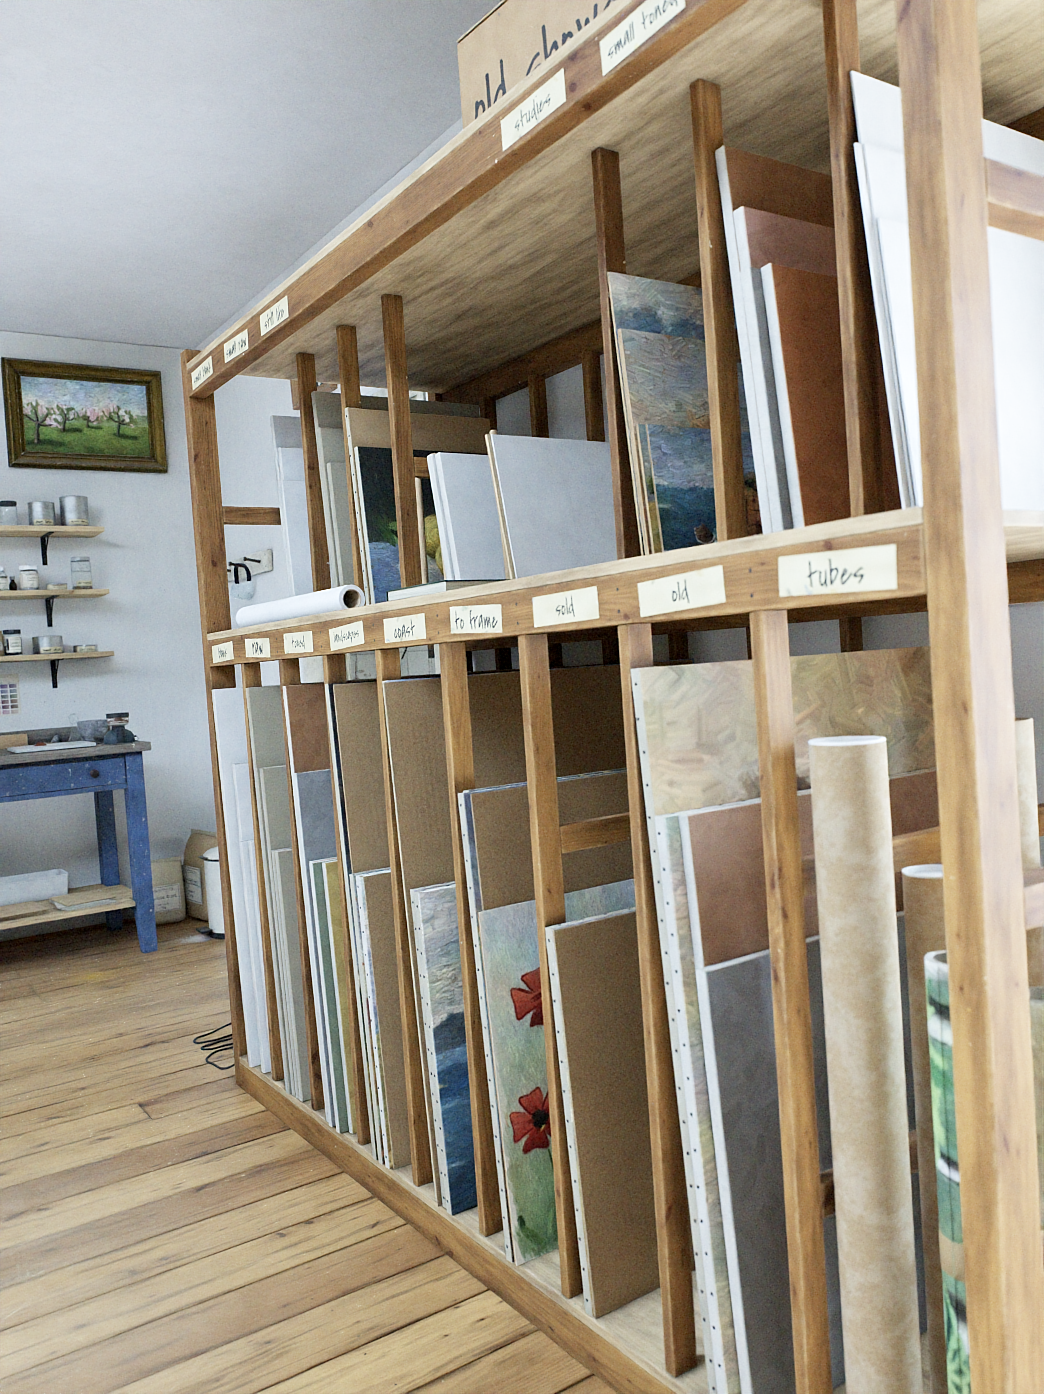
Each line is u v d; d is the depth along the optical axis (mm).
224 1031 3514
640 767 1530
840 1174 1306
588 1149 1723
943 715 1113
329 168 3578
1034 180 1154
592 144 1800
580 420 2934
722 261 1635
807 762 1670
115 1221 2310
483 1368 1748
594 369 2769
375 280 2360
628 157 1856
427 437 2736
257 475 4851
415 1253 2104
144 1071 3197
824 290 1601
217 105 3137
